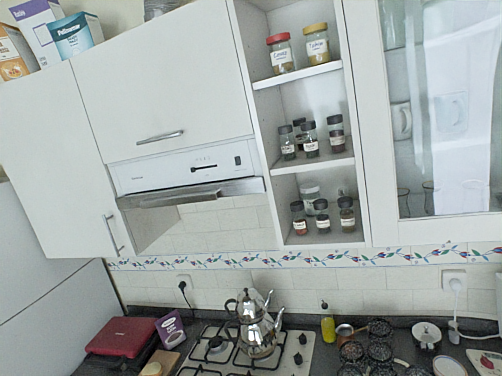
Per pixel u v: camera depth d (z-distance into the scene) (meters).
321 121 1.064
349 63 0.697
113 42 0.879
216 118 0.855
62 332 1.438
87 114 1.005
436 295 1.160
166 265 1.594
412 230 0.780
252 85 0.804
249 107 0.812
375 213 0.798
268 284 1.413
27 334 1.308
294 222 0.952
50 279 1.411
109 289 1.736
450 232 0.749
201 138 0.892
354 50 0.684
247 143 0.864
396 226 0.791
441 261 1.108
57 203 1.218
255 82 0.797
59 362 1.416
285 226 0.965
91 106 0.988
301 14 0.968
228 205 1.337
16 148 1.189
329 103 1.035
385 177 0.758
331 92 1.021
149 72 0.874
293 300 1.397
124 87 0.920
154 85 0.884
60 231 1.275
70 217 1.219
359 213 1.007
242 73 0.787
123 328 1.496
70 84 0.986
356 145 0.755
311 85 1.034
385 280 1.211
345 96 1.011
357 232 0.894
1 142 1.203
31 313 1.323
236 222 1.354
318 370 1.154
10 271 1.265
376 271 1.211
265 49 0.953
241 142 0.869
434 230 0.761
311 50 0.804
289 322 1.429
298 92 1.057
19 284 1.290
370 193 0.784
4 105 1.123
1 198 1.260
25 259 1.318
